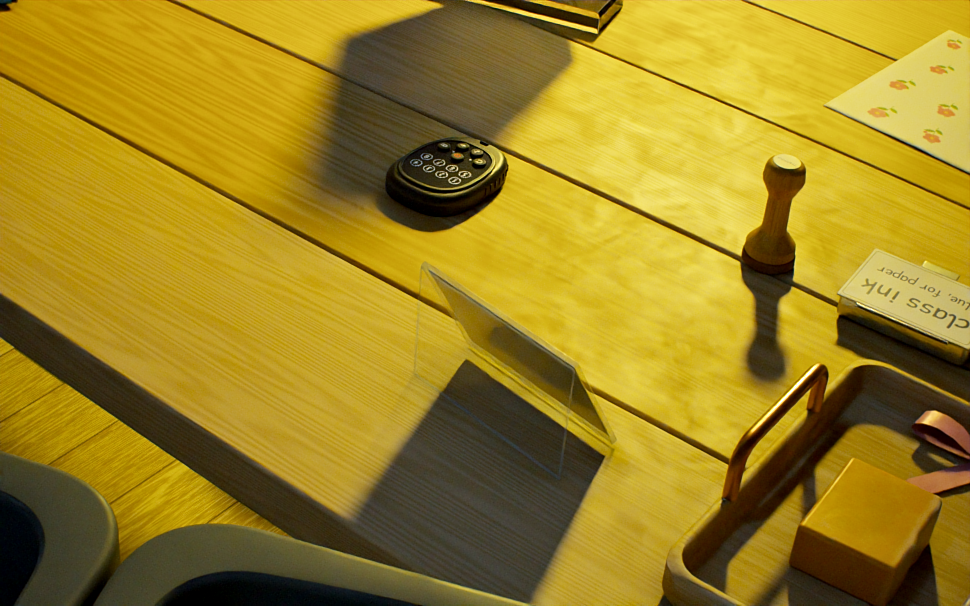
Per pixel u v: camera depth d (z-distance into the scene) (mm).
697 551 766
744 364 909
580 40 1228
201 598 563
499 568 765
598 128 1117
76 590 549
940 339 913
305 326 910
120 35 1189
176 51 1172
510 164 1070
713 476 829
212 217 994
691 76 1193
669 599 746
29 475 595
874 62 1239
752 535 786
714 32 1258
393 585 564
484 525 789
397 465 820
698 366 905
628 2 1292
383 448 830
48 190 1007
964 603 717
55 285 925
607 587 759
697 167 1083
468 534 783
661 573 769
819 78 1208
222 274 945
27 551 592
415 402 862
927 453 845
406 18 1238
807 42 1258
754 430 771
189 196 1011
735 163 1092
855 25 1292
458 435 842
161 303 918
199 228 983
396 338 906
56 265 941
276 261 960
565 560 772
